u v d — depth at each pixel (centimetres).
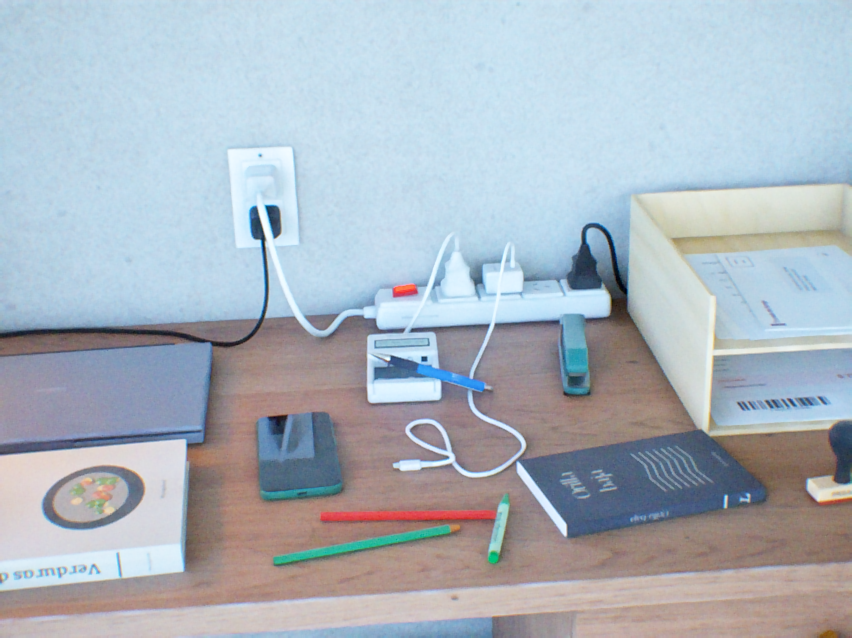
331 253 153.4
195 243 151.6
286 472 117.6
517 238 154.5
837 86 150.5
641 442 120.2
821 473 116.4
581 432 125.2
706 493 111.2
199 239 151.5
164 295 153.7
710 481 113.1
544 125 149.6
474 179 151.3
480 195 152.1
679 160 152.4
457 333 149.1
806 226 151.3
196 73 144.2
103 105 144.8
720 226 150.4
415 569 103.9
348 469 119.7
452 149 149.8
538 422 127.5
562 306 150.3
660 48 147.2
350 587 101.8
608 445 119.8
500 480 116.9
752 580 102.8
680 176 153.1
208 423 129.4
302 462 119.3
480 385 133.1
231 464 121.2
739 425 124.5
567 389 132.7
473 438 124.7
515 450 122.2
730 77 149.1
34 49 141.9
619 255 156.3
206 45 143.2
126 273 152.3
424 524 110.3
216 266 152.9
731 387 132.1
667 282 133.8
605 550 105.7
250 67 144.5
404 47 145.0
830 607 106.3
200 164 148.1
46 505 109.9
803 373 134.7
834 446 109.8
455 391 134.6
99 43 142.2
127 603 100.6
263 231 145.4
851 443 108.9
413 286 150.9
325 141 148.3
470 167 150.7
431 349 137.5
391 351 137.3
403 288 150.8
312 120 147.2
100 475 114.6
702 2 145.7
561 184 152.4
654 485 112.7
